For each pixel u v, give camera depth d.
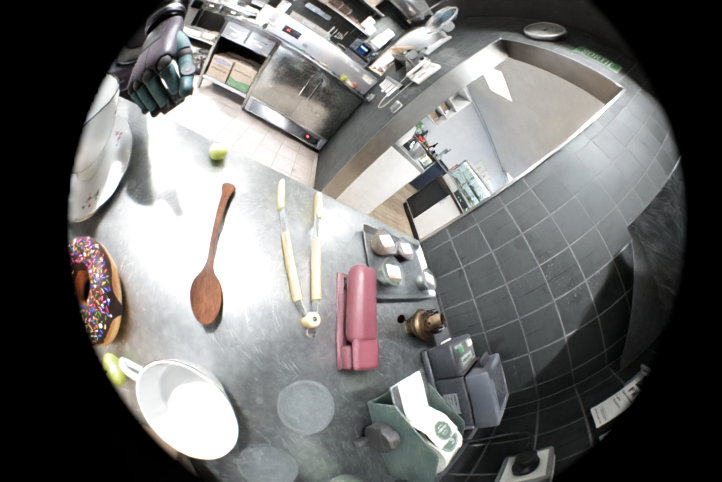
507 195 0.452
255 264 0.193
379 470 0.095
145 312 0.058
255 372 0.121
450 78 0.861
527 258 0.363
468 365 0.278
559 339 0.225
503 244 0.424
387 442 0.112
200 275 0.127
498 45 0.621
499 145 3.931
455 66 0.810
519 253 0.383
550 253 0.319
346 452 0.105
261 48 0.959
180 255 0.119
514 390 0.240
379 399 0.187
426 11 0.937
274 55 1.027
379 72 1.745
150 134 0.101
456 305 0.463
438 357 0.280
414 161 1.499
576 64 0.242
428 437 0.122
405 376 0.254
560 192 0.328
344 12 1.554
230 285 0.155
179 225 0.129
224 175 0.208
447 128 3.919
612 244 0.183
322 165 1.784
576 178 0.292
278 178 0.294
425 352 0.303
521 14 0.404
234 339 0.127
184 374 0.060
